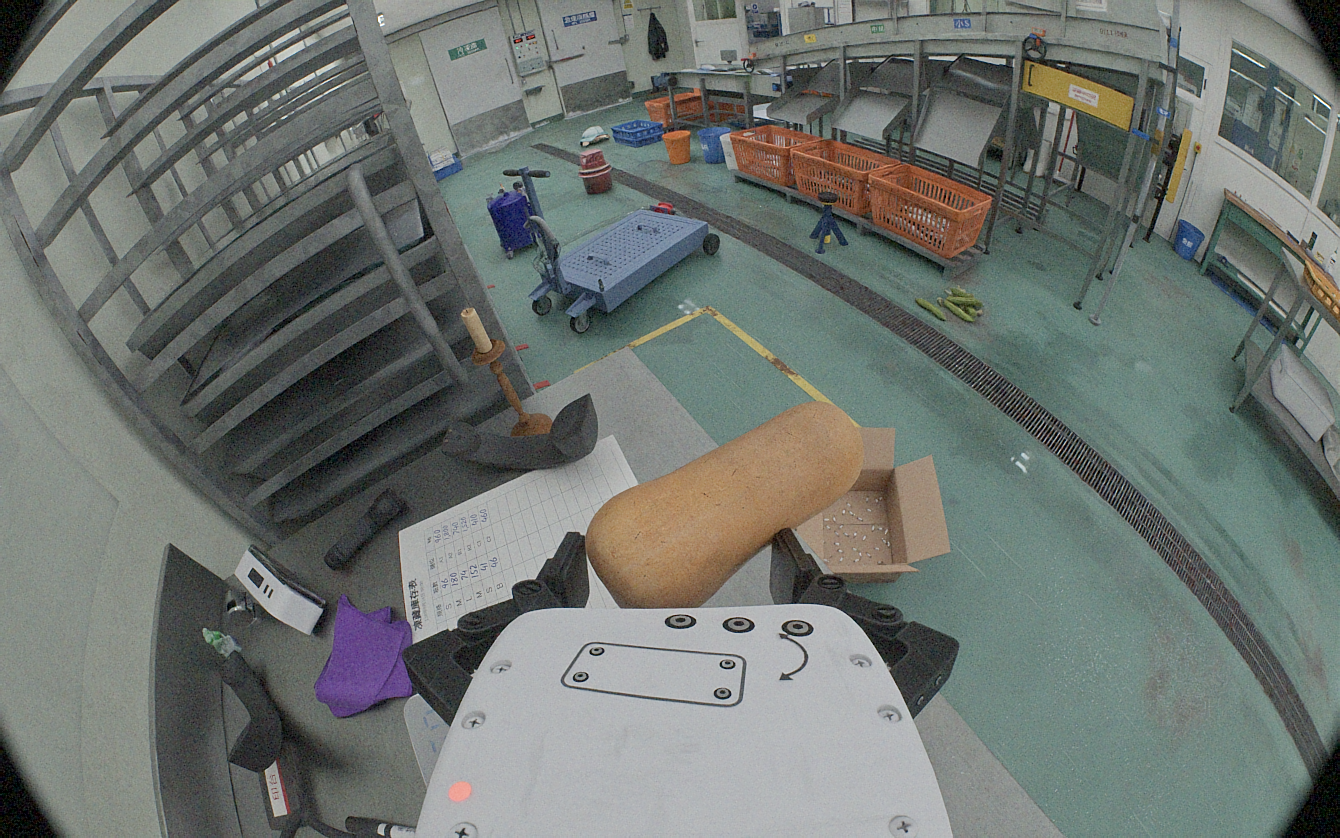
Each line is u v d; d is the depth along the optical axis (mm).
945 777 233
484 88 5711
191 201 298
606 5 5656
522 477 502
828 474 179
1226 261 1544
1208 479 952
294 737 296
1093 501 1102
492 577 420
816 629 101
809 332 1887
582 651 93
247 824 202
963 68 1819
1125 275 1903
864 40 1993
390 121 394
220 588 428
